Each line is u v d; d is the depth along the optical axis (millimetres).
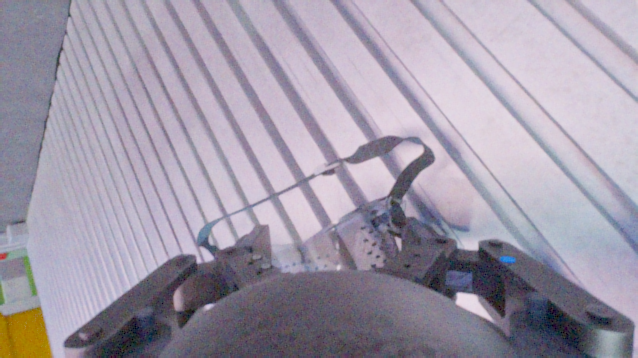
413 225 157
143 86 384
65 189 615
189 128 324
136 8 370
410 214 186
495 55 152
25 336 1594
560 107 139
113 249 488
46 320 826
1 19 475
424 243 130
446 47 165
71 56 522
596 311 77
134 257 441
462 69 161
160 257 392
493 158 156
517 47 146
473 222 165
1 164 688
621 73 135
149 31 356
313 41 232
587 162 144
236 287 114
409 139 155
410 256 106
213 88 299
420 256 106
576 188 138
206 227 262
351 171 208
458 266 126
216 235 312
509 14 147
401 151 185
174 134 344
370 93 194
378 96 191
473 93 159
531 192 148
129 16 391
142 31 366
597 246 135
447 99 167
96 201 515
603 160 132
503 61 150
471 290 125
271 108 248
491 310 118
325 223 231
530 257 111
